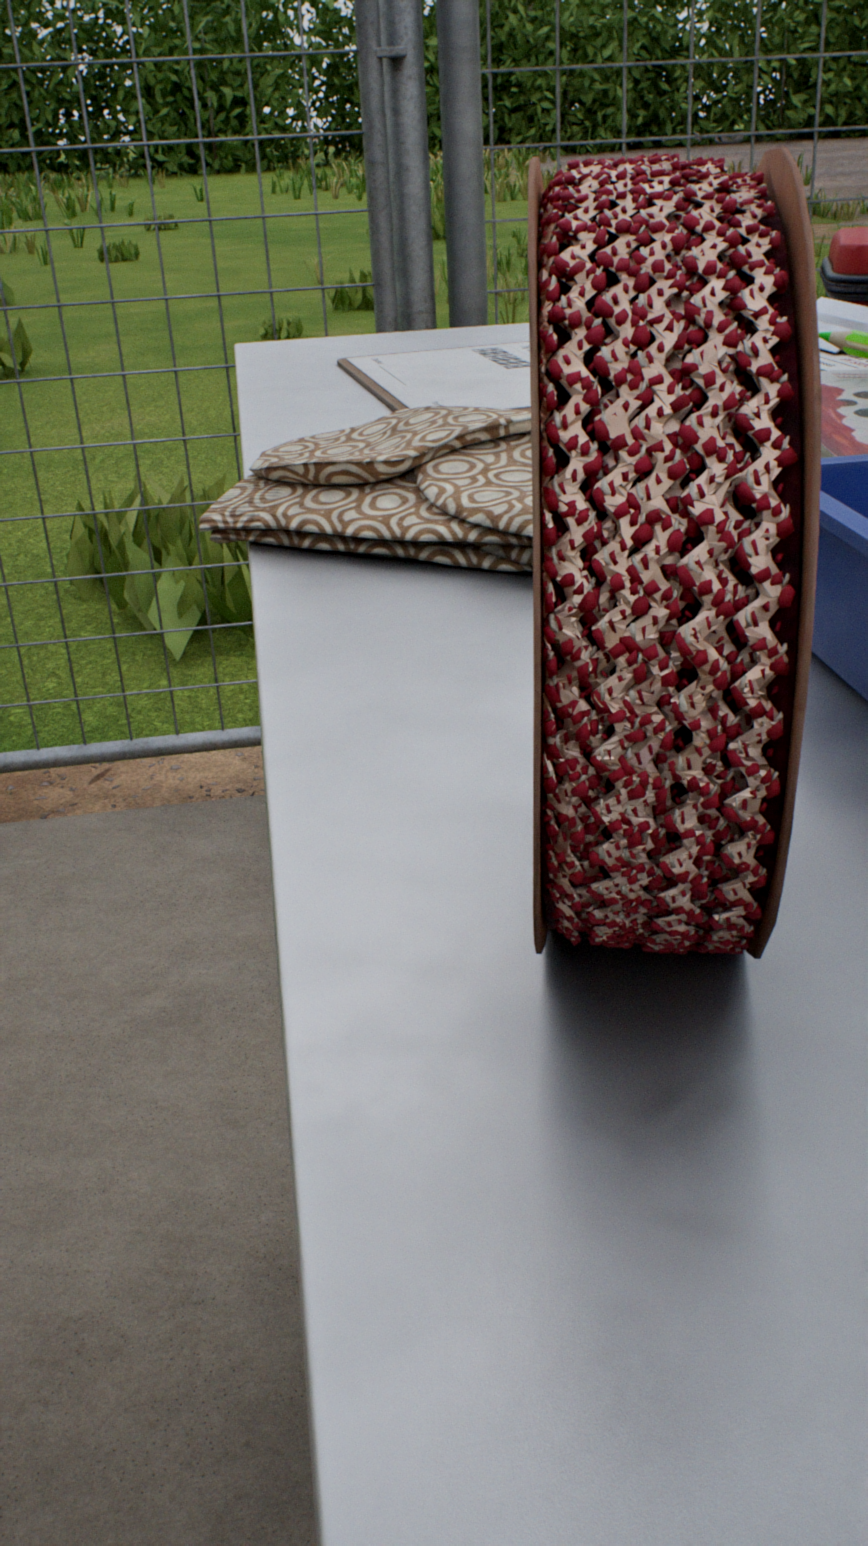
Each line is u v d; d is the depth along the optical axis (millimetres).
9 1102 1534
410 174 1878
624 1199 197
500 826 301
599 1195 198
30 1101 1534
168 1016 1669
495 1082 222
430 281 1953
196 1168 1423
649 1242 189
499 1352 173
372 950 259
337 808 313
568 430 177
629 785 186
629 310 180
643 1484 156
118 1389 1177
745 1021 233
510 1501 155
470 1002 242
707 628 175
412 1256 189
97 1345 1221
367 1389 169
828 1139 206
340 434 564
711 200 192
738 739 182
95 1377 1190
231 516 511
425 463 503
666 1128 210
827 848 286
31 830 2133
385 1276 186
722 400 174
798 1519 151
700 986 243
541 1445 161
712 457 174
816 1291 180
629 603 176
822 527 355
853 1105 213
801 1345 172
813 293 176
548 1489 156
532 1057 227
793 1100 214
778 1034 230
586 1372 170
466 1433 163
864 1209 193
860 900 267
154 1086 1548
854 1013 234
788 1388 167
